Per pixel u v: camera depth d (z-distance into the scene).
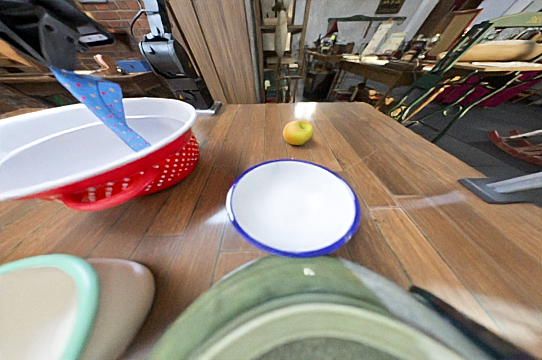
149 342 0.106
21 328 0.104
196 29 0.571
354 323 0.062
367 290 0.081
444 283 0.129
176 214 0.185
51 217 0.184
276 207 0.189
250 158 0.273
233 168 0.252
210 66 0.697
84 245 0.158
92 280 0.083
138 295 0.104
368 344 0.097
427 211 0.183
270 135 0.339
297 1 4.190
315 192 0.196
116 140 0.240
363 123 0.382
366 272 0.096
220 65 0.703
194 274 0.136
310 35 4.921
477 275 0.133
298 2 4.208
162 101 0.214
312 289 0.079
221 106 0.496
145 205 0.196
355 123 0.383
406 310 0.074
